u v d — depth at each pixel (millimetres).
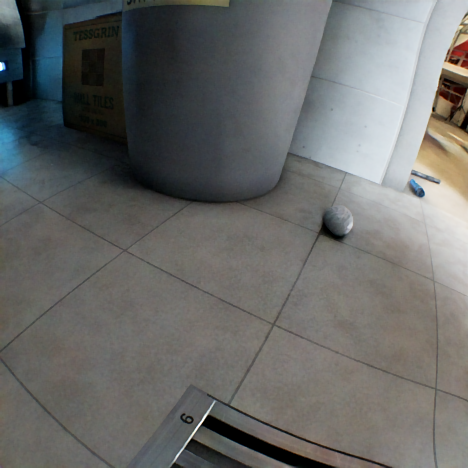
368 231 472
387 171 643
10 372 198
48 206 412
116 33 505
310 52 375
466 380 241
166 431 192
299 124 682
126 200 451
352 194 583
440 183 791
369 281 368
